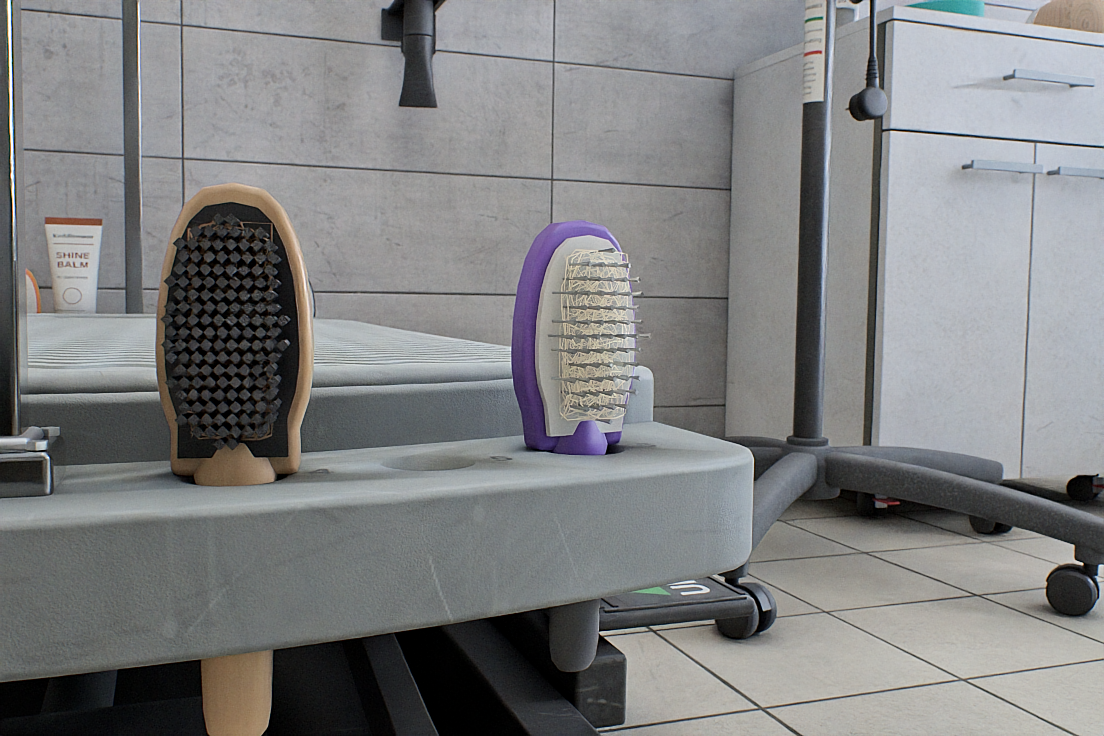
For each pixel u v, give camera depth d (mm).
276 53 1595
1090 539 1081
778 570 1264
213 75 1566
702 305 1882
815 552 1358
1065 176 1579
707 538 399
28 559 282
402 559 328
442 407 437
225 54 1570
